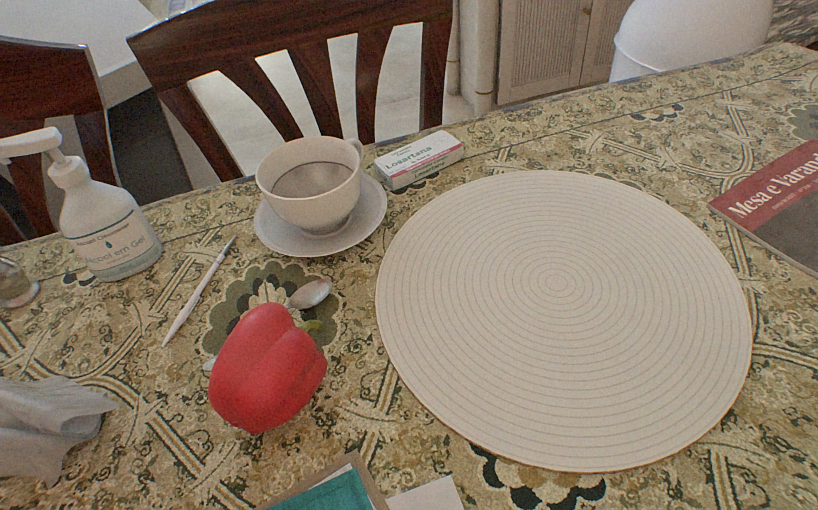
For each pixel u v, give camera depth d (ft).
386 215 1.678
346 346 1.316
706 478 0.995
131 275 1.566
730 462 1.012
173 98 2.170
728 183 1.648
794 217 1.480
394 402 1.192
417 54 8.183
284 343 1.084
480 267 1.458
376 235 1.612
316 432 1.155
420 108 2.673
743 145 1.795
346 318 1.382
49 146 1.222
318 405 1.203
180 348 1.358
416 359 1.256
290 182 1.653
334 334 1.347
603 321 1.289
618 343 1.238
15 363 1.363
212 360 1.313
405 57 8.140
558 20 5.660
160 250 1.611
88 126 2.108
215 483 1.084
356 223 1.615
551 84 6.297
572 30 5.820
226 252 1.597
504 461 1.071
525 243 1.511
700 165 1.728
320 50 2.373
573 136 1.909
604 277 1.391
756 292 1.318
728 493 0.971
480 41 5.559
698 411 1.089
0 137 2.105
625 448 1.051
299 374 1.078
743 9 3.284
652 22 3.518
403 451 1.106
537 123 1.982
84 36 3.305
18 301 1.507
